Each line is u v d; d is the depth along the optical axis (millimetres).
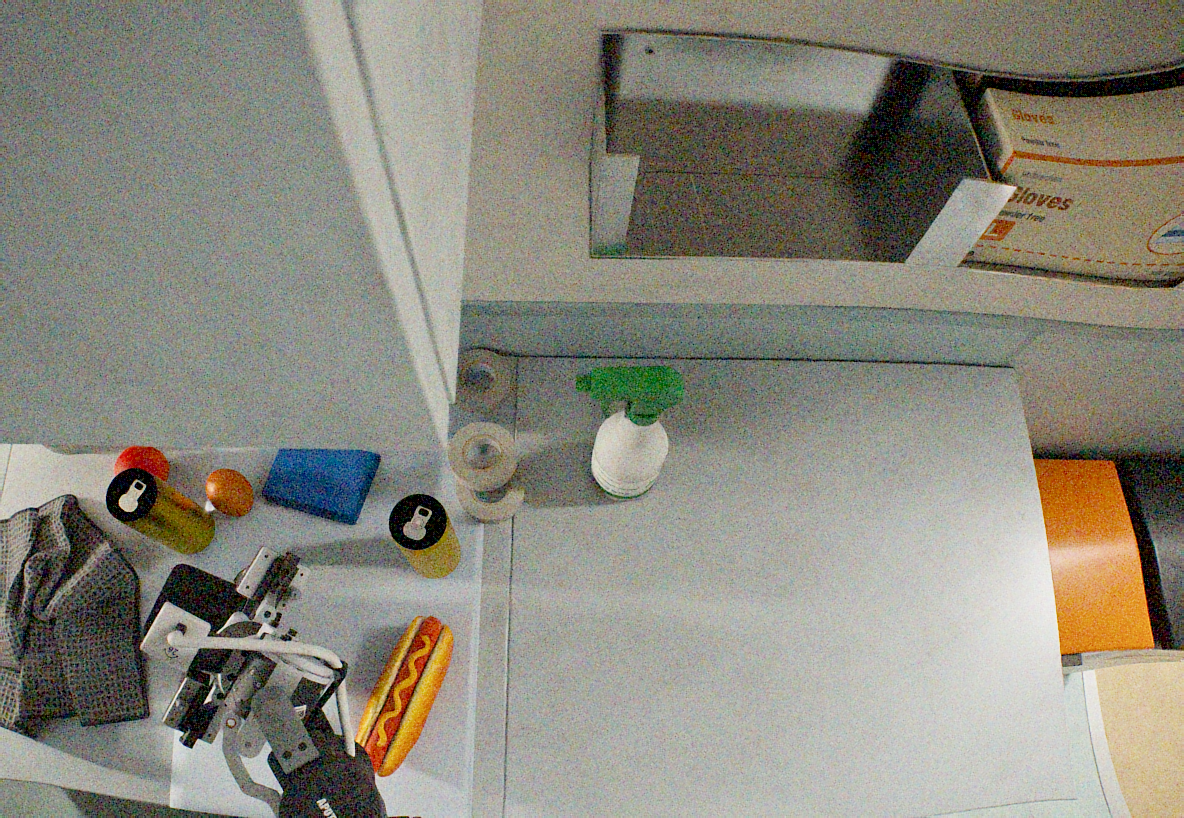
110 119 111
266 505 789
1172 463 1081
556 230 644
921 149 527
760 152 544
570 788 695
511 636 744
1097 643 981
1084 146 435
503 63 480
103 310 168
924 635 743
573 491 797
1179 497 1053
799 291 725
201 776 693
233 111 112
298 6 94
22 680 682
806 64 463
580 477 802
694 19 441
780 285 716
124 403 219
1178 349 789
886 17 423
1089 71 447
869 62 455
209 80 106
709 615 751
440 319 222
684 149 544
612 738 710
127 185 127
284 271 154
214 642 462
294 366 195
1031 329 763
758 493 796
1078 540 1023
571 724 715
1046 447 1098
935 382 843
